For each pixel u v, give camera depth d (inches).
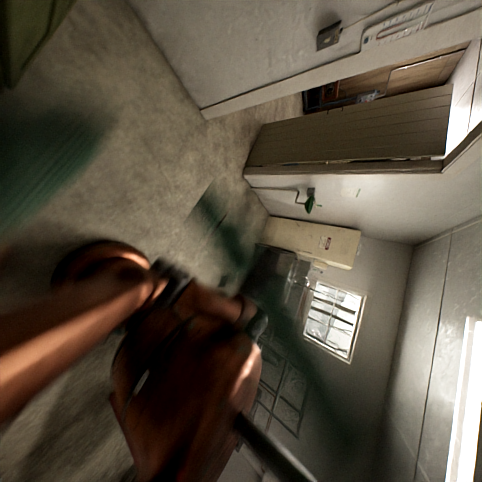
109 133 38.13
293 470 13.42
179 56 42.62
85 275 33.39
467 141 39.39
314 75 35.98
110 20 34.06
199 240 72.47
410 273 93.00
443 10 23.68
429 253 80.57
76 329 4.67
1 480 35.60
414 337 74.58
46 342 3.80
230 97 48.55
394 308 93.13
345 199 77.57
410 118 55.77
